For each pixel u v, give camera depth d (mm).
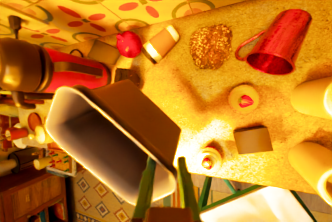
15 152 1731
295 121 337
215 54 362
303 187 342
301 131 335
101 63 519
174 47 431
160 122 278
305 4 313
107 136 287
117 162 273
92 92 191
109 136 289
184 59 423
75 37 526
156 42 387
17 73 300
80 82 427
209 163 344
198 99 417
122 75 429
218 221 584
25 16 376
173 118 452
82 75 425
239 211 550
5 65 288
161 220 93
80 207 2042
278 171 358
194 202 143
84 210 2015
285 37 266
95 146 264
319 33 309
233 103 337
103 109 190
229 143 396
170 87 447
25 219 1485
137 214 128
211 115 408
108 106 195
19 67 299
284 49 263
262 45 284
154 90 468
